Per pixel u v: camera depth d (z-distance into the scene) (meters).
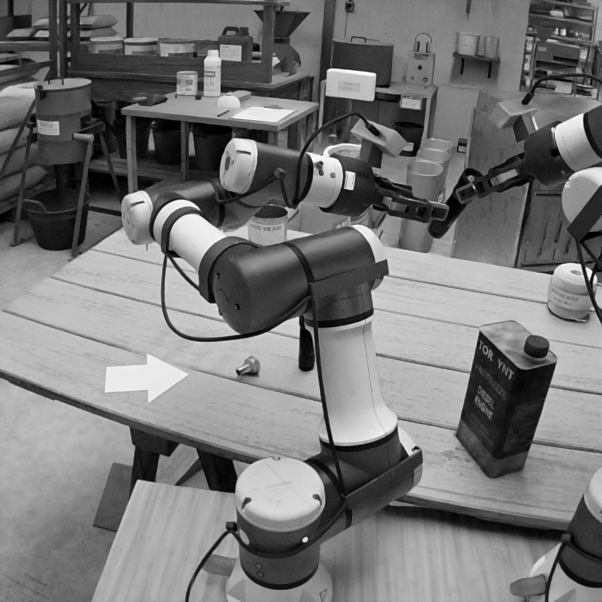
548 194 2.434
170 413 0.860
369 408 0.618
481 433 0.792
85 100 2.924
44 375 0.901
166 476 1.661
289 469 0.583
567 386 0.991
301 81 3.639
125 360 0.970
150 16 6.120
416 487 0.761
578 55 9.923
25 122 3.214
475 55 5.298
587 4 11.798
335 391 0.615
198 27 6.031
